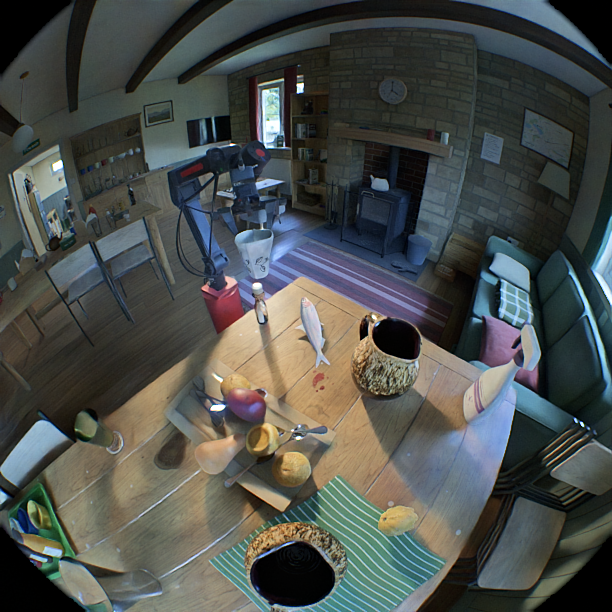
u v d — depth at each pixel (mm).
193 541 253
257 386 551
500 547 251
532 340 306
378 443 442
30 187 1802
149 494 311
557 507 252
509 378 356
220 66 2430
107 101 1766
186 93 2734
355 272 2242
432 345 643
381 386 440
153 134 2776
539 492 379
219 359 606
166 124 2846
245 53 2034
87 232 1401
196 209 628
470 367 575
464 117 1399
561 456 291
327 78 2237
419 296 1987
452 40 907
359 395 535
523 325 347
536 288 1445
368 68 1614
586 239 958
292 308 761
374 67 1571
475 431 430
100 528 192
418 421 473
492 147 1606
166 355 1480
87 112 1606
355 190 2802
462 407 485
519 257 1586
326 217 3149
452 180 1849
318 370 590
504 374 365
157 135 2843
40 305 1812
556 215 1433
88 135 1849
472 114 1394
